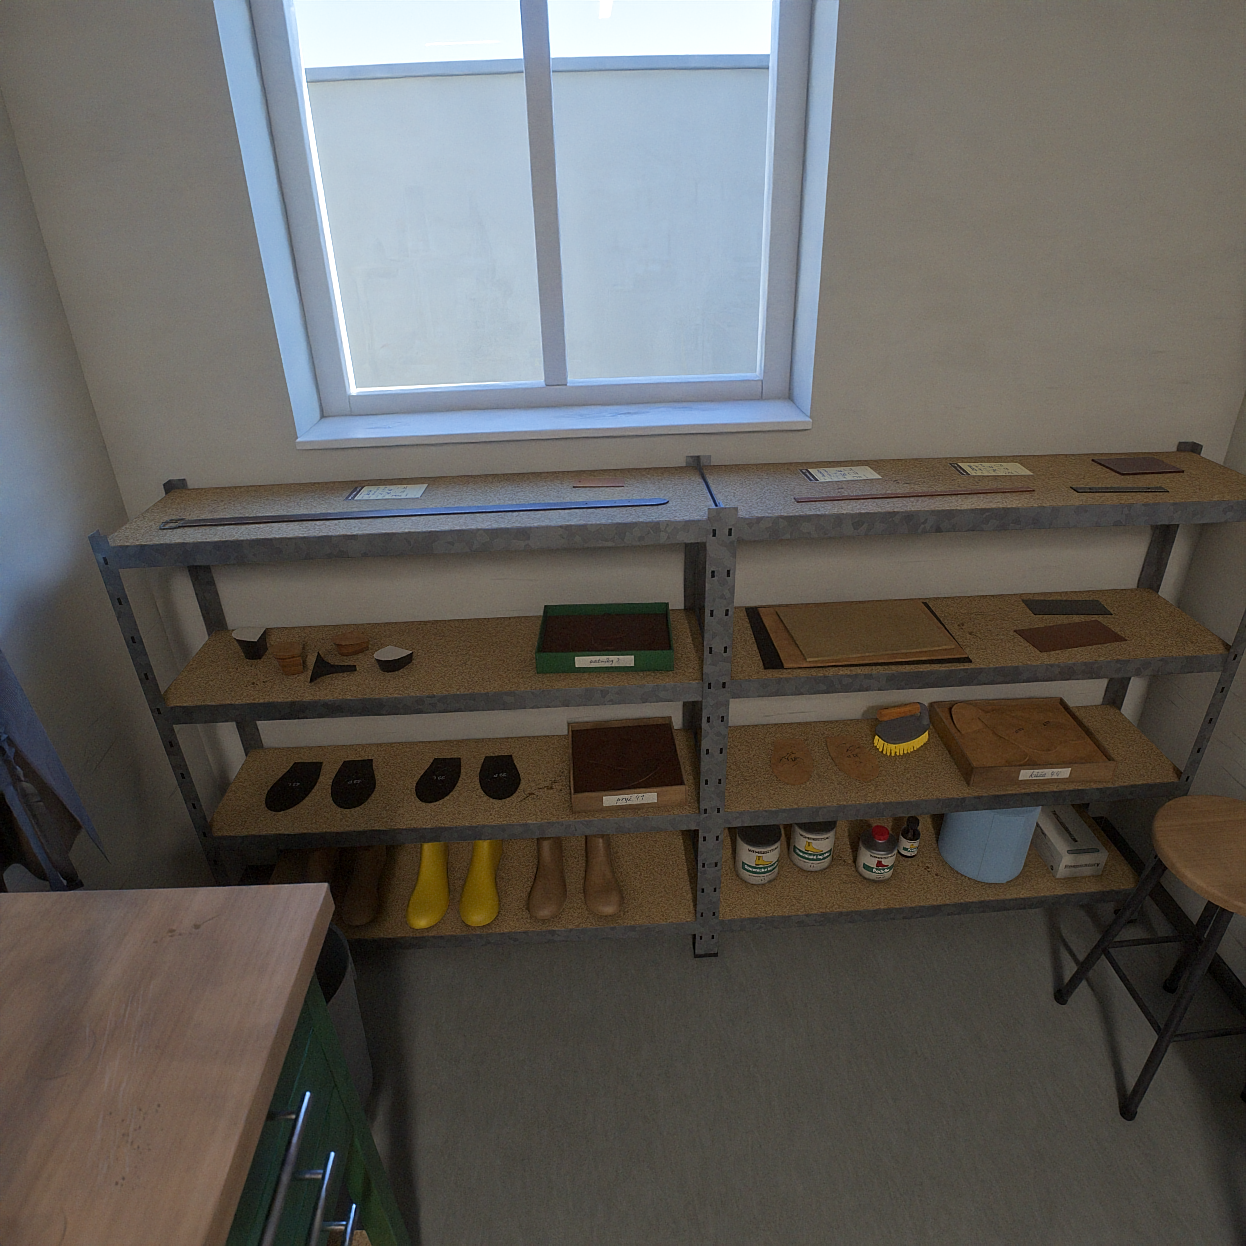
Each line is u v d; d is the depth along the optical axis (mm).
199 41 1203
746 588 1714
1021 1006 1666
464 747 1823
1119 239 1413
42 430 1313
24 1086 647
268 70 1365
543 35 1369
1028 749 1687
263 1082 665
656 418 1559
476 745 1829
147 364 1431
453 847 1980
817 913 1768
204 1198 571
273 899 837
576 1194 1366
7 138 1228
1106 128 1325
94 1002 723
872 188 1358
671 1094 1526
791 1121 1471
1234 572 1614
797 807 1617
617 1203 1351
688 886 1849
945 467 1527
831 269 1418
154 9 1178
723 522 1311
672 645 1489
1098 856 1803
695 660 1525
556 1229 1316
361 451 1531
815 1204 1339
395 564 1646
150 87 1228
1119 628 1591
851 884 1839
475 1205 1352
